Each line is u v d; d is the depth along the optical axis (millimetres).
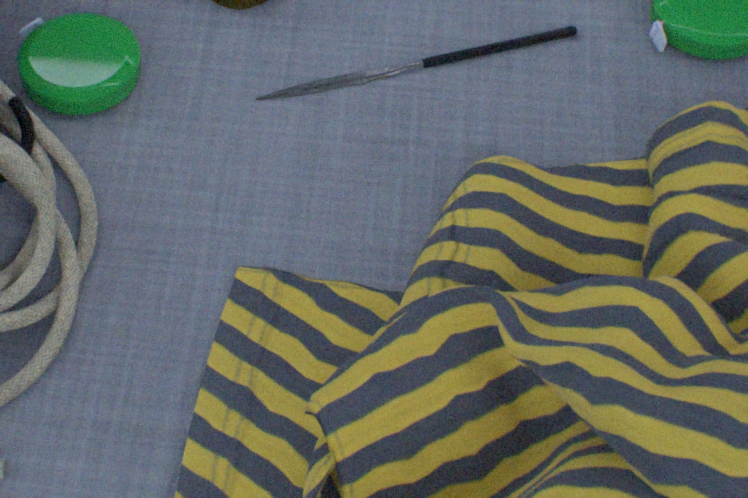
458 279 574
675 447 476
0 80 644
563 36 683
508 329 530
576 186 626
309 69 675
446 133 652
